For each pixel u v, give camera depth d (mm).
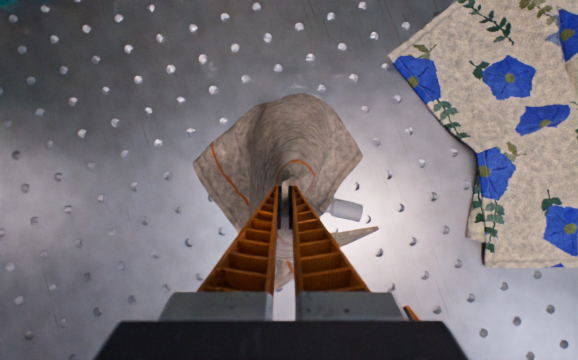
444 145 429
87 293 417
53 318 415
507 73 422
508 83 421
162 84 435
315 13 442
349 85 435
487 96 425
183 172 427
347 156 419
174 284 417
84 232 422
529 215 410
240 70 436
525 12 412
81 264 419
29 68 438
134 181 427
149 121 432
